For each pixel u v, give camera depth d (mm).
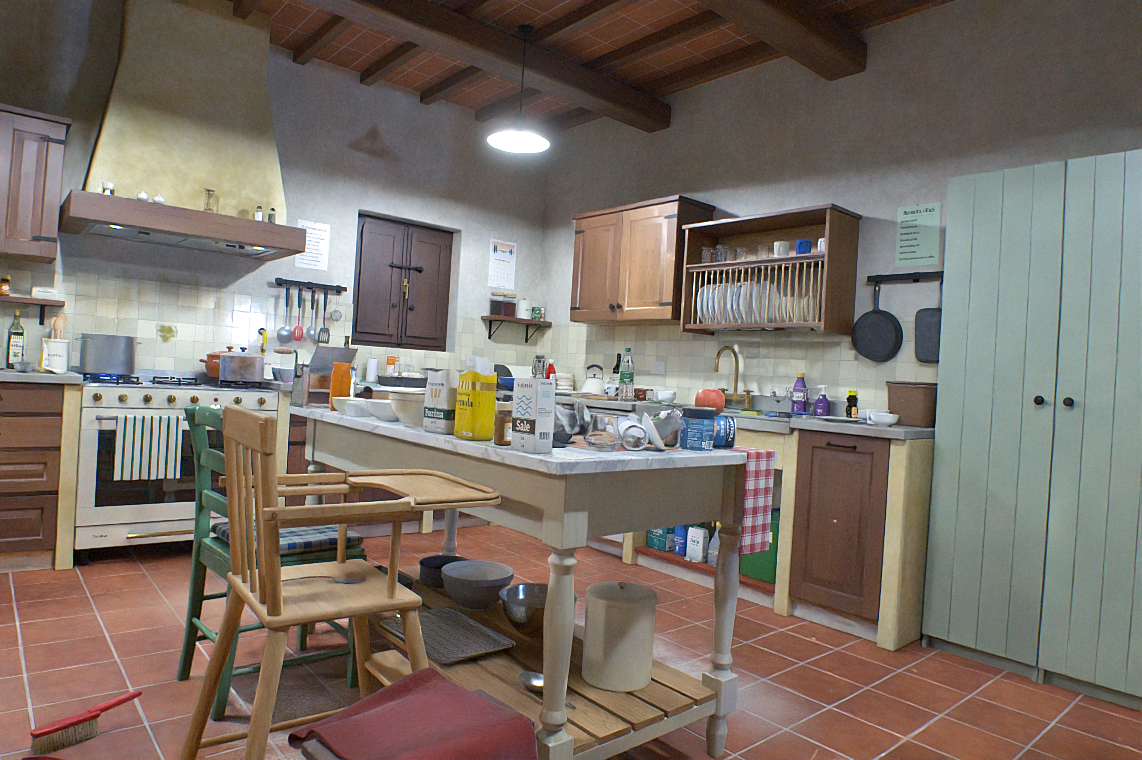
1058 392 2569
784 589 3228
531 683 1855
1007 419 2696
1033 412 2628
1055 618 2534
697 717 1886
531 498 1636
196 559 2228
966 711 2316
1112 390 2441
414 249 5064
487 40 3764
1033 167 2665
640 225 4408
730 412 3655
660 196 4751
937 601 2855
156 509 3434
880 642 2877
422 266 5119
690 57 4159
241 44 3830
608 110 4481
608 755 1673
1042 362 2614
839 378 3707
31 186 3307
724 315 4040
